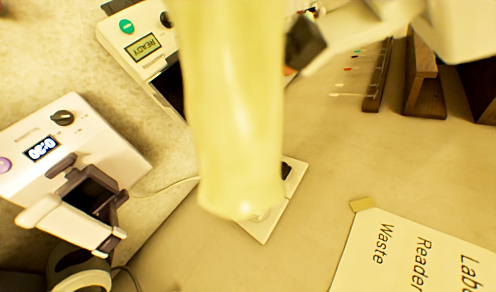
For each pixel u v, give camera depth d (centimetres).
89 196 15.9
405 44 48.4
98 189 16.5
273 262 20.1
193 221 30.0
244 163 5.2
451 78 29.8
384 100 33.6
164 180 30.4
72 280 13.9
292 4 49.3
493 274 11.3
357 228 19.1
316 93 46.7
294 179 27.4
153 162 28.1
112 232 11.7
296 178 27.4
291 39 6.2
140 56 18.1
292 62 6.0
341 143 30.0
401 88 34.1
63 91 17.2
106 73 20.2
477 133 20.1
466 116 22.7
